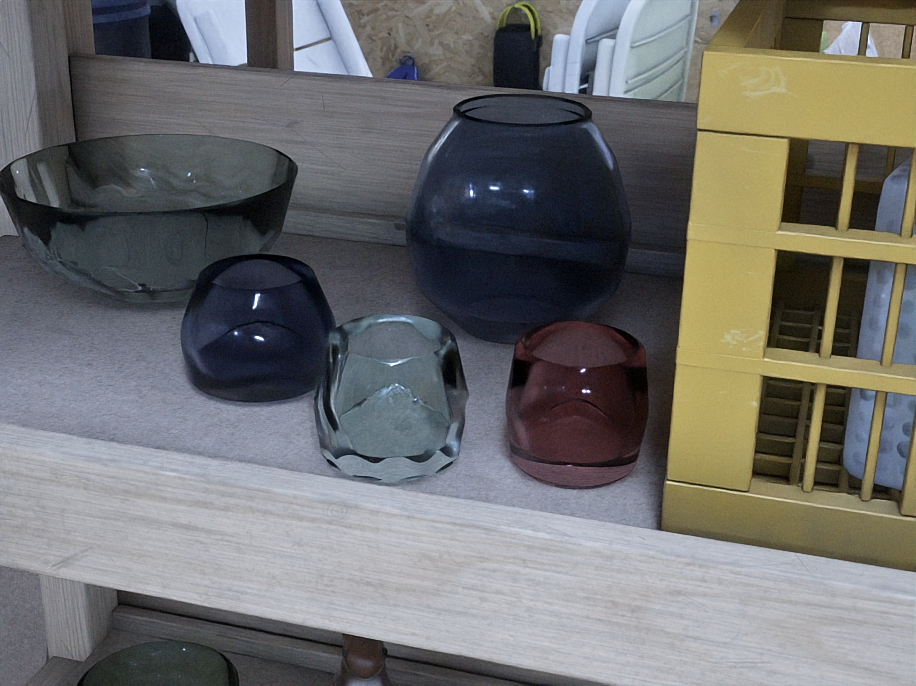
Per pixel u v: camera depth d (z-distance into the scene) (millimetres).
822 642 522
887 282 569
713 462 558
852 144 503
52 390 708
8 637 1141
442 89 906
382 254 919
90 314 808
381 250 927
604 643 551
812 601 517
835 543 555
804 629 523
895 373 524
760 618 526
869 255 508
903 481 546
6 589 1135
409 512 556
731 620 530
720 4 3429
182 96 964
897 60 488
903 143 490
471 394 714
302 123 945
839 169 851
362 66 2636
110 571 613
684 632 538
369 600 577
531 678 1062
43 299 829
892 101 485
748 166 509
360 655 925
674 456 562
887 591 508
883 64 482
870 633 515
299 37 2563
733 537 567
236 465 589
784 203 799
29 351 755
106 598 1126
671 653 544
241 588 595
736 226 519
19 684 1145
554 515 554
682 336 541
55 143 968
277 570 585
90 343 767
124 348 761
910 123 486
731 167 511
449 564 559
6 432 614
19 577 1130
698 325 538
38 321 796
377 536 564
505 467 639
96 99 984
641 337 791
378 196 948
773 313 808
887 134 490
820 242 511
